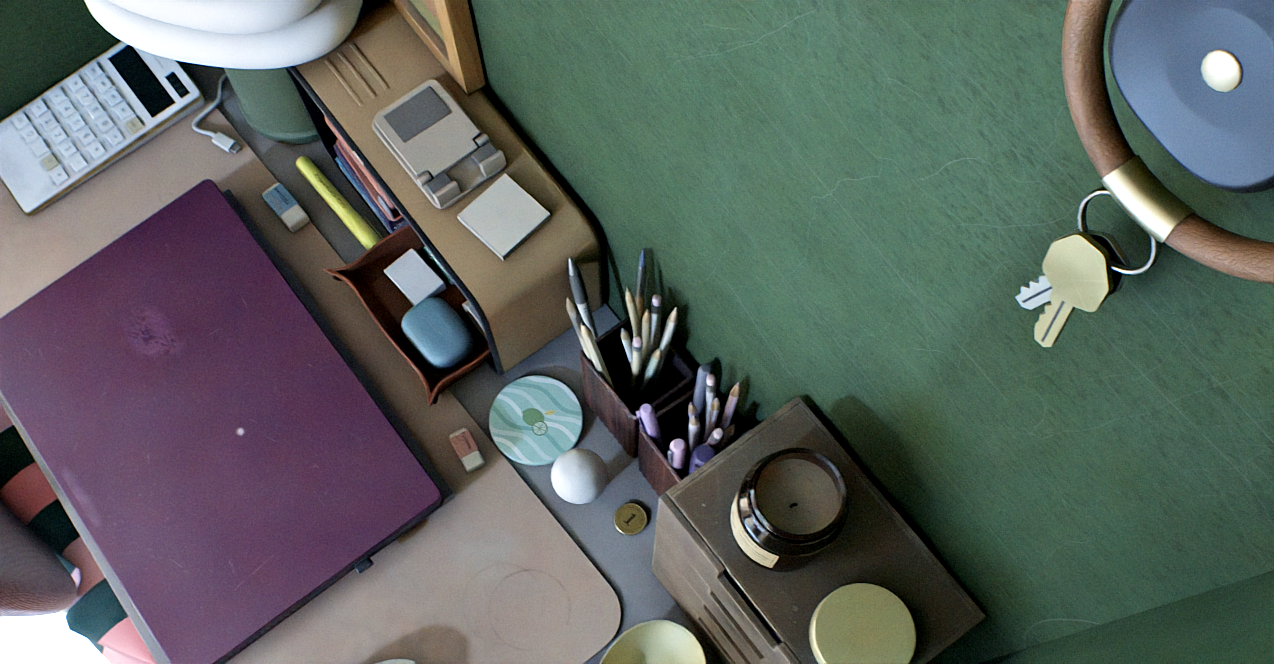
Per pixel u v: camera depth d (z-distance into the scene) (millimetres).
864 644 568
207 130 957
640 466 841
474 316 857
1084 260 297
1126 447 383
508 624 827
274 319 866
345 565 812
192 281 880
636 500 851
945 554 592
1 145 954
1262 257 243
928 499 566
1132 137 292
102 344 873
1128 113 288
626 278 805
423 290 889
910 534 597
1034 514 474
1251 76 188
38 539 1021
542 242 766
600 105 630
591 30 573
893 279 454
